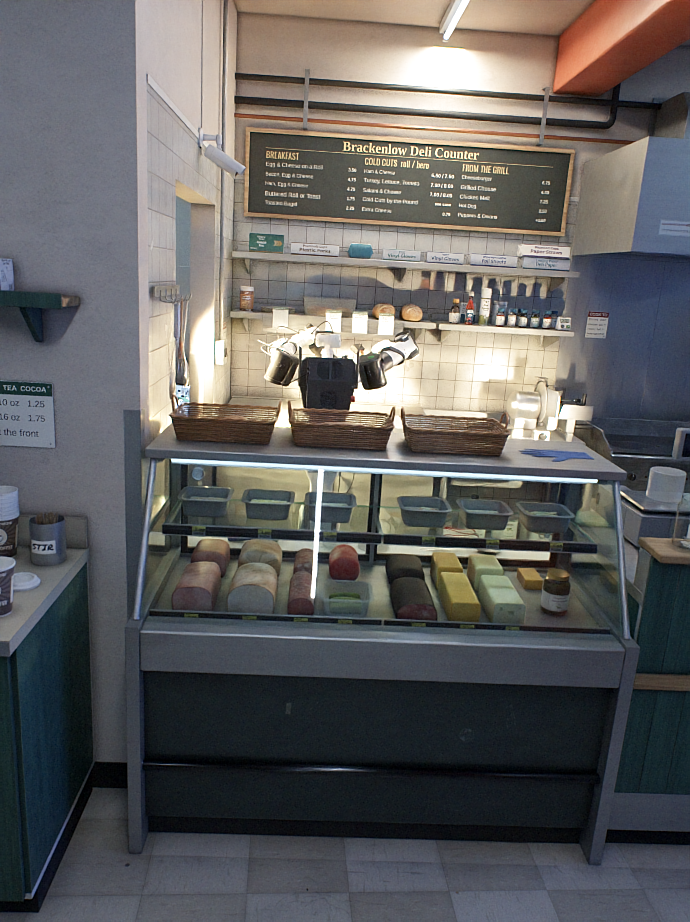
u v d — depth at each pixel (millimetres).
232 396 4454
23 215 2044
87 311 2116
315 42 4012
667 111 4014
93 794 2489
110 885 2130
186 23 2600
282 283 4339
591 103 4080
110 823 2365
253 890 2143
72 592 2167
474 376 4516
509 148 4153
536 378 4530
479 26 3958
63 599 2089
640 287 4401
